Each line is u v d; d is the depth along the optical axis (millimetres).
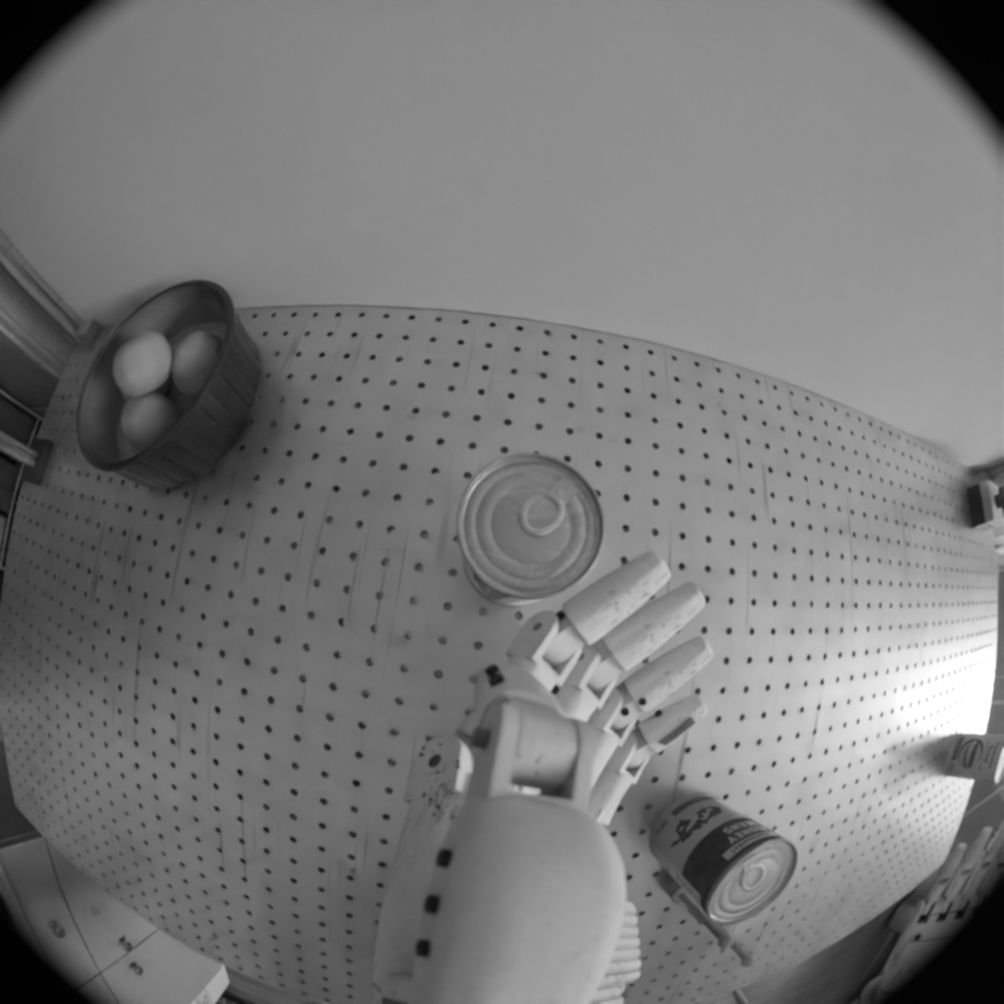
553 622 108
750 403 355
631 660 114
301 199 241
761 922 199
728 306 294
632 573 105
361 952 199
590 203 232
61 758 220
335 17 97
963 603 298
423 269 319
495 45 124
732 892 143
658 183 202
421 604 297
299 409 337
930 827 196
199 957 442
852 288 218
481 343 359
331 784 254
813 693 277
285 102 153
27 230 165
